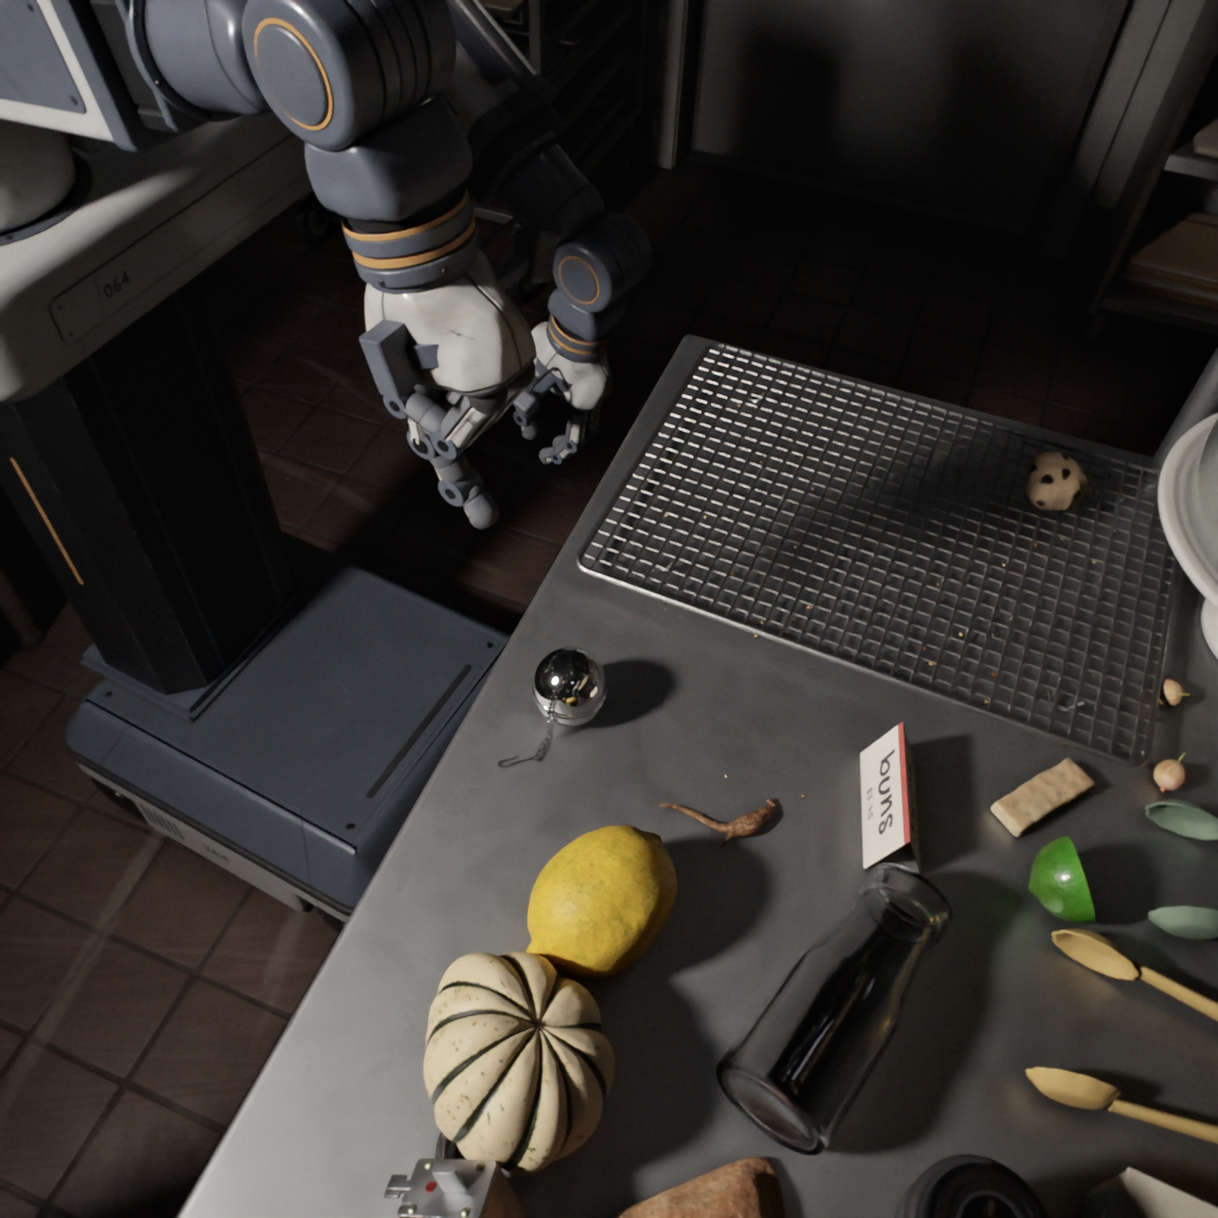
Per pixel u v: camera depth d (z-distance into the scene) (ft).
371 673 5.043
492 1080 1.704
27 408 3.550
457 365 1.666
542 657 2.554
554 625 2.614
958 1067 1.998
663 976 2.091
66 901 5.224
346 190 1.518
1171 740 2.450
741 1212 1.770
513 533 6.773
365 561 6.603
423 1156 1.886
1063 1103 1.935
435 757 4.808
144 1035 4.847
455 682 5.017
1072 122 8.192
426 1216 1.654
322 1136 1.902
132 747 4.860
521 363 1.704
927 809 2.328
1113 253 7.433
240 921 5.184
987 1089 1.975
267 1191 1.847
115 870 5.328
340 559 5.492
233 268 8.427
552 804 2.315
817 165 9.195
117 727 4.858
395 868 2.217
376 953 2.106
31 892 5.248
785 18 8.422
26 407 3.546
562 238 2.917
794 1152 1.903
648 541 2.789
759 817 2.267
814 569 2.743
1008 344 8.057
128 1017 4.894
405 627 5.214
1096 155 8.054
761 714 2.469
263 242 8.656
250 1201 1.837
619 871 1.967
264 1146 1.890
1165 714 2.493
